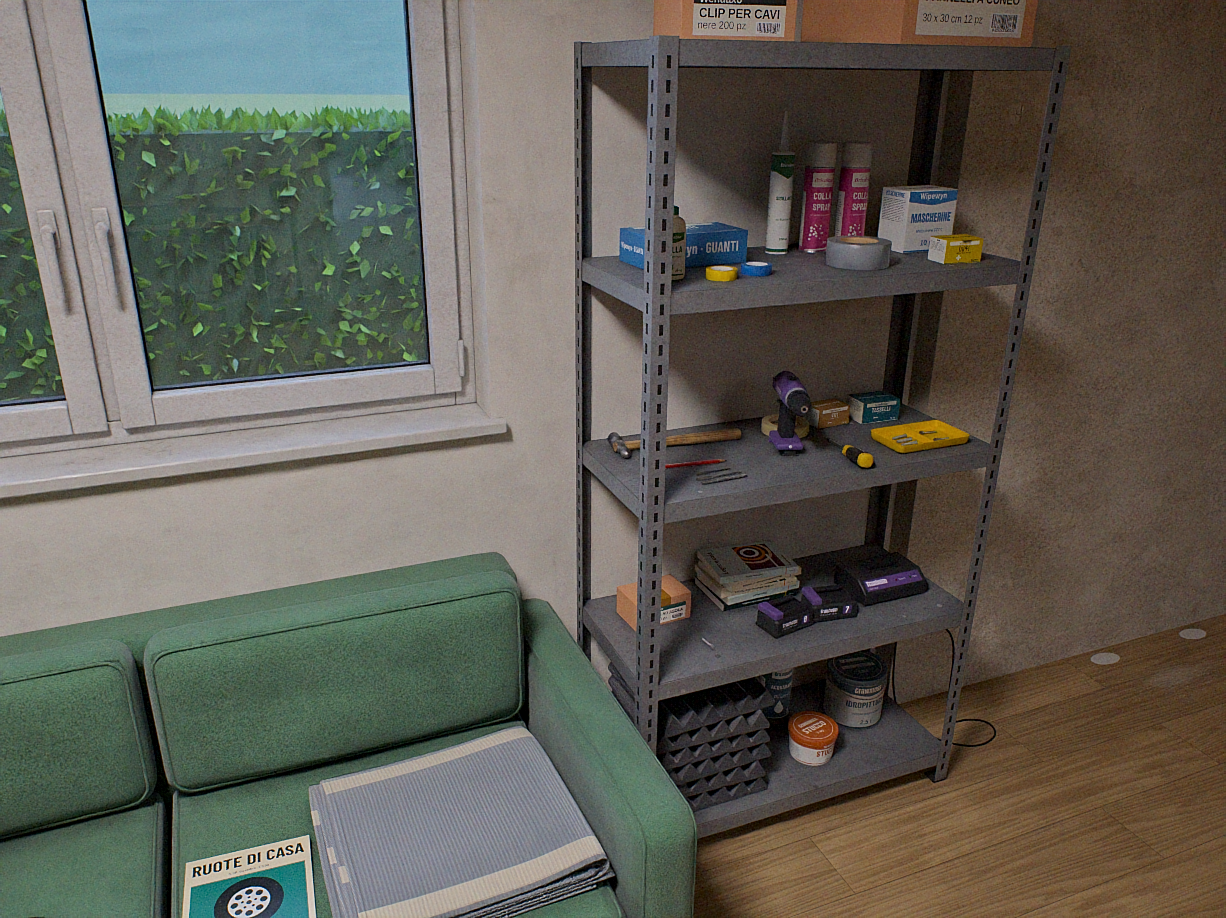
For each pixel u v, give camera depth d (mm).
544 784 1811
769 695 2278
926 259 2091
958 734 2743
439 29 1901
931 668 2874
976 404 2570
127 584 1952
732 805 2327
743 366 2340
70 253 1792
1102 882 2242
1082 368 2677
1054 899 2194
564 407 2192
